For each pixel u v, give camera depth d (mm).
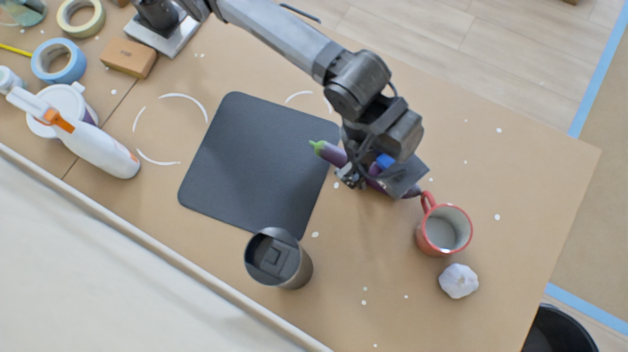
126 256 613
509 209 769
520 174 787
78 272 390
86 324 282
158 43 911
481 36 1748
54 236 474
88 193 831
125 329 316
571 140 801
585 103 1627
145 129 866
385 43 1767
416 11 1805
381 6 1825
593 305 1406
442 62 1722
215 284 906
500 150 804
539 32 1736
